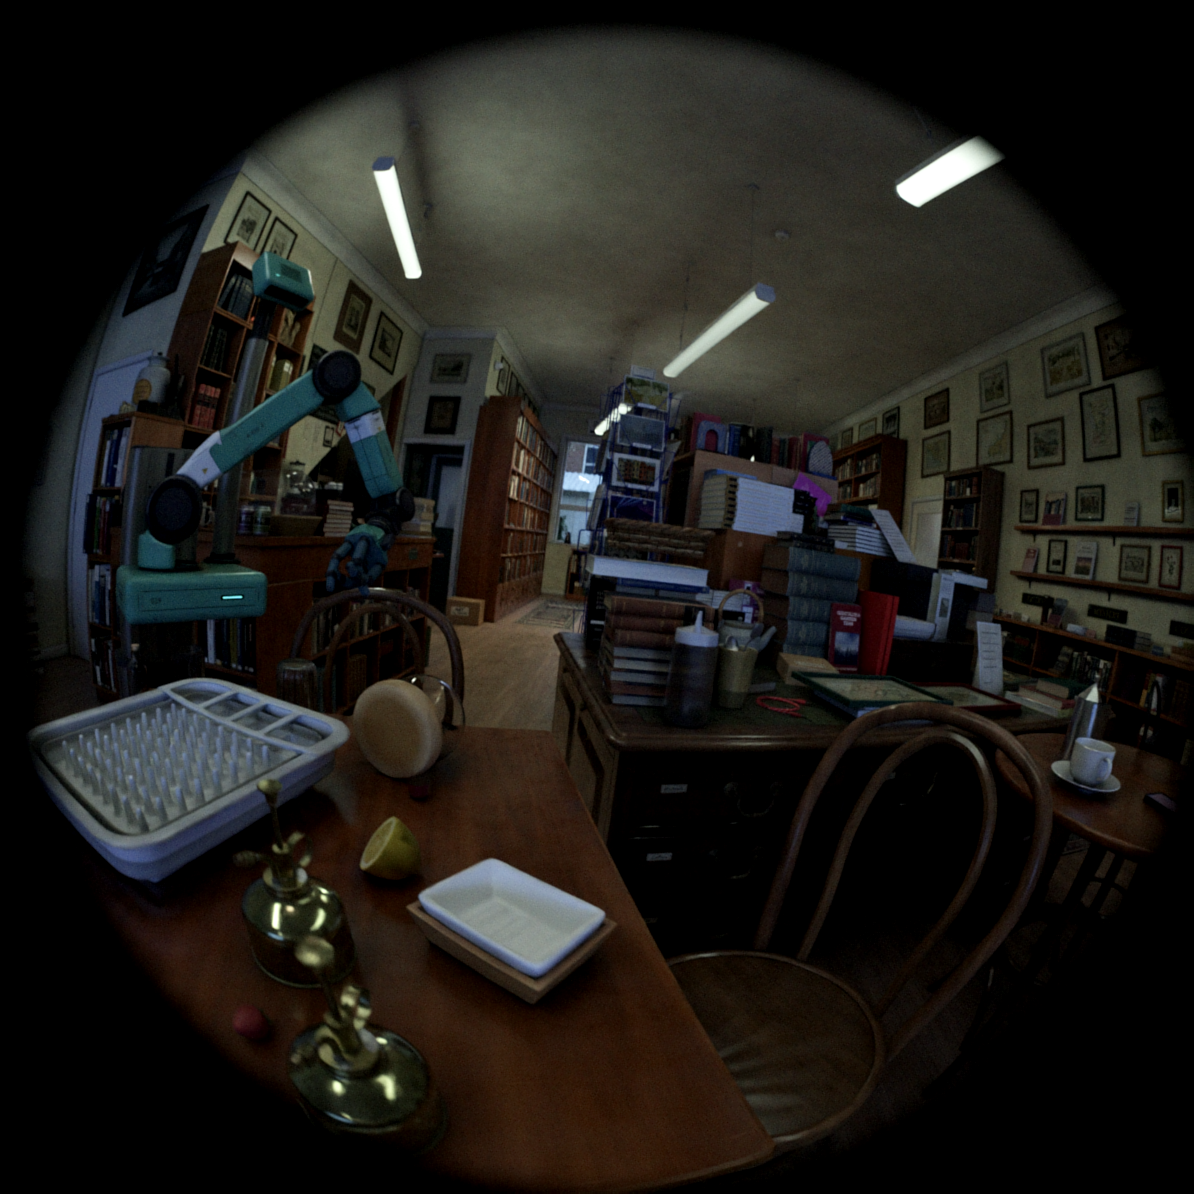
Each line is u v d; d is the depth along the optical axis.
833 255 3.205
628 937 0.388
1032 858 0.432
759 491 1.765
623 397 1.963
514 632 5.750
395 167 1.937
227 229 2.077
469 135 2.173
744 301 2.631
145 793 0.315
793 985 0.628
